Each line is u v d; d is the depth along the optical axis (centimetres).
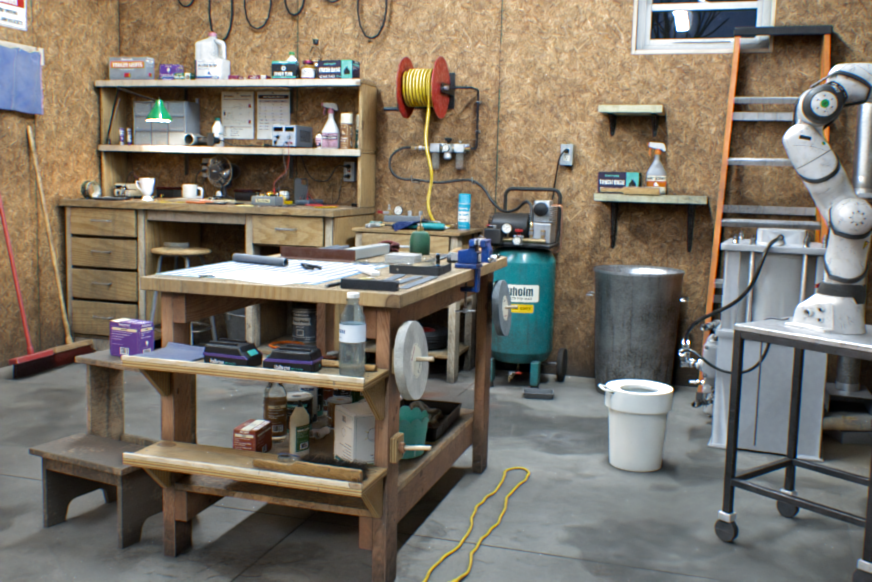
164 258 534.6
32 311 515.6
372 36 525.3
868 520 246.5
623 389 364.4
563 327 510.4
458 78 513.0
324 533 280.8
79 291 530.5
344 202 541.2
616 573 257.7
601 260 500.3
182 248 521.9
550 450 372.0
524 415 425.3
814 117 256.0
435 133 520.3
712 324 386.0
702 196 462.5
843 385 452.9
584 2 488.4
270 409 295.2
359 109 507.4
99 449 276.4
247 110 552.9
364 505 244.0
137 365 236.0
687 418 427.6
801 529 294.1
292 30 539.4
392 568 246.7
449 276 270.1
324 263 297.4
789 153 265.7
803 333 261.8
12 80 479.9
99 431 294.9
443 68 497.5
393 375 238.2
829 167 260.3
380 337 234.7
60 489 282.7
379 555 241.3
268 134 550.5
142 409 418.4
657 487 330.6
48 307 527.8
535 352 473.7
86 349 520.5
